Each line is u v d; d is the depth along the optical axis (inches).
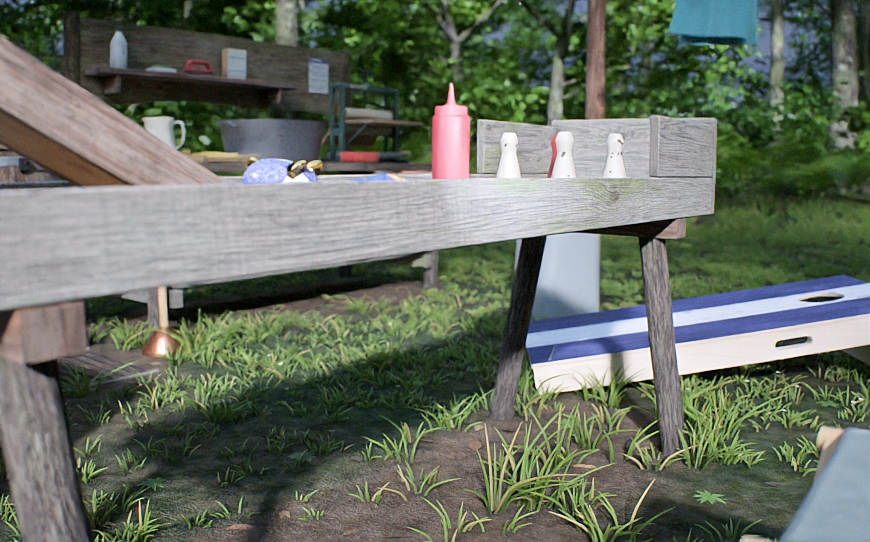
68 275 23.10
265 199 29.25
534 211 45.50
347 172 173.13
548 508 58.06
